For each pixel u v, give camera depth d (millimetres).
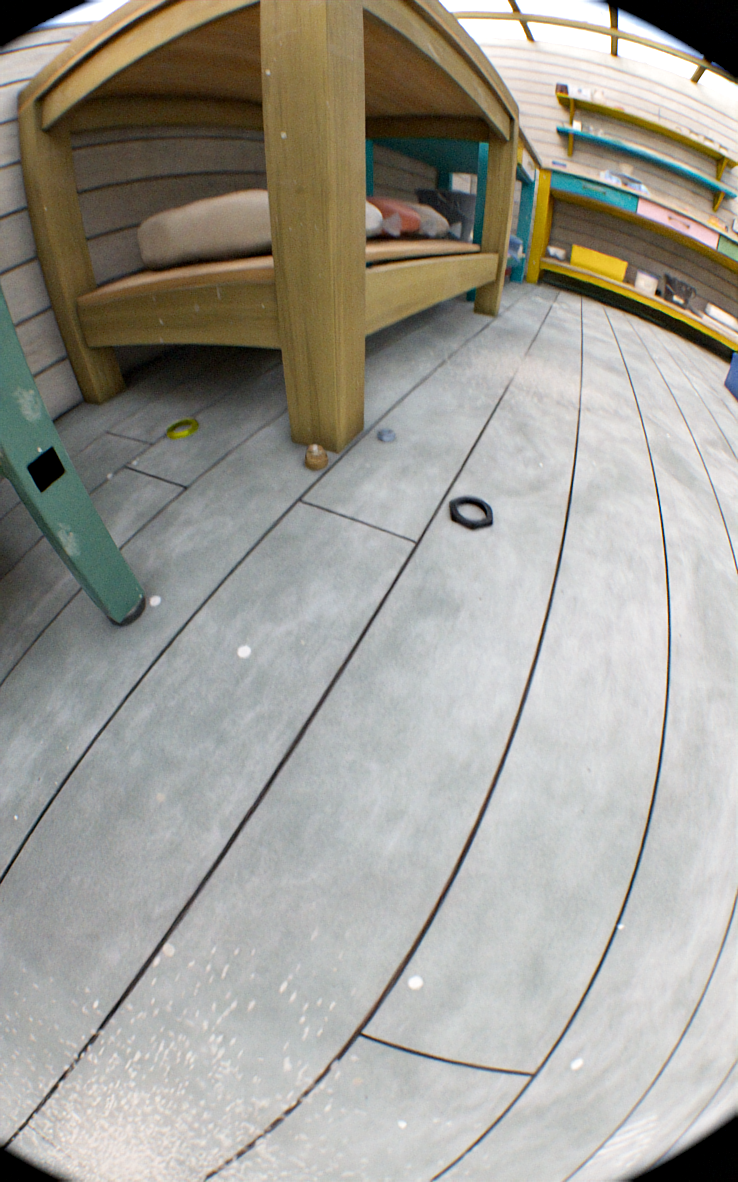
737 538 417
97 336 533
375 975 178
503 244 815
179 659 322
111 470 504
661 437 584
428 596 358
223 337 443
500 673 310
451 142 712
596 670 307
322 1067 130
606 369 799
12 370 153
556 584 365
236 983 171
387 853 231
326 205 250
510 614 345
